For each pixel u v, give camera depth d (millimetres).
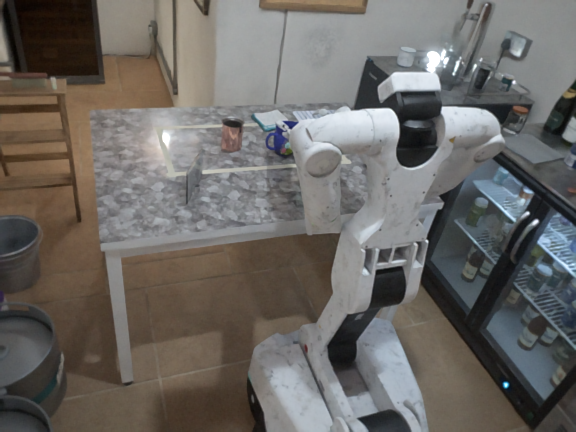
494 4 2211
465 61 2367
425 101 1066
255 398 1656
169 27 3622
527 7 2373
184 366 1953
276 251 2586
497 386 2076
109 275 1486
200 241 1527
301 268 2506
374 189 1181
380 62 2473
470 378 2091
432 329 2288
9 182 2404
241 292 2316
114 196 1574
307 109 2309
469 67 2379
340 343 1566
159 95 3921
